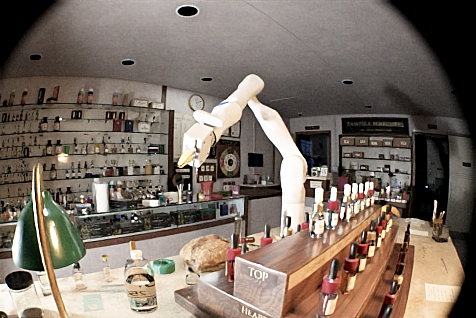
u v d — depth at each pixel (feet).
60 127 8.113
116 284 1.754
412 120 11.601
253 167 16.764
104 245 5.629
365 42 5.246
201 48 7.334
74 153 8.186
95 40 5.571
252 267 1.015
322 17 4.573
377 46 5.212
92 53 6.447
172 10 4.726
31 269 0.589
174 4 4.436
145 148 11.201
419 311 1.043
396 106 10.907
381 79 7.802
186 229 7.438
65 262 0.689
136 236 6.280
